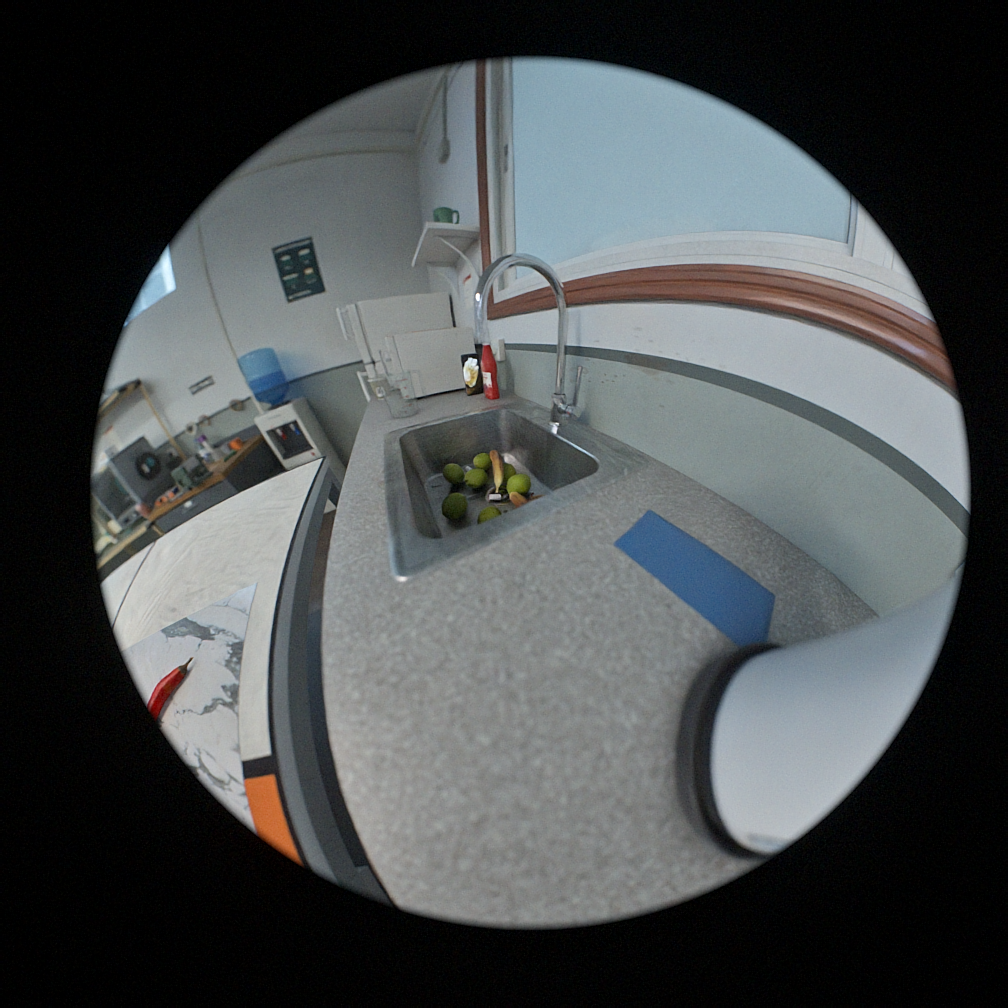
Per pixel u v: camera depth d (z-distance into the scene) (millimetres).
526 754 101
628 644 160
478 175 374
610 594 197
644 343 338
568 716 121
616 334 376
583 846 50
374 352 948
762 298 154
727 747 65
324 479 459
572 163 241
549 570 221
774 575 191
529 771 93
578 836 56
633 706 122
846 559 159
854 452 134
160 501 432
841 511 161
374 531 260
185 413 624
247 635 142
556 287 323
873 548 123
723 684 107
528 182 348
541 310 515
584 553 237
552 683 140
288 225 495
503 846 51
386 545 243
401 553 231
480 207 459
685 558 222
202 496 610
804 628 135
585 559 230
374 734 100
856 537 145
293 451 1147
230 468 725
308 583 265
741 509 286
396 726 108
